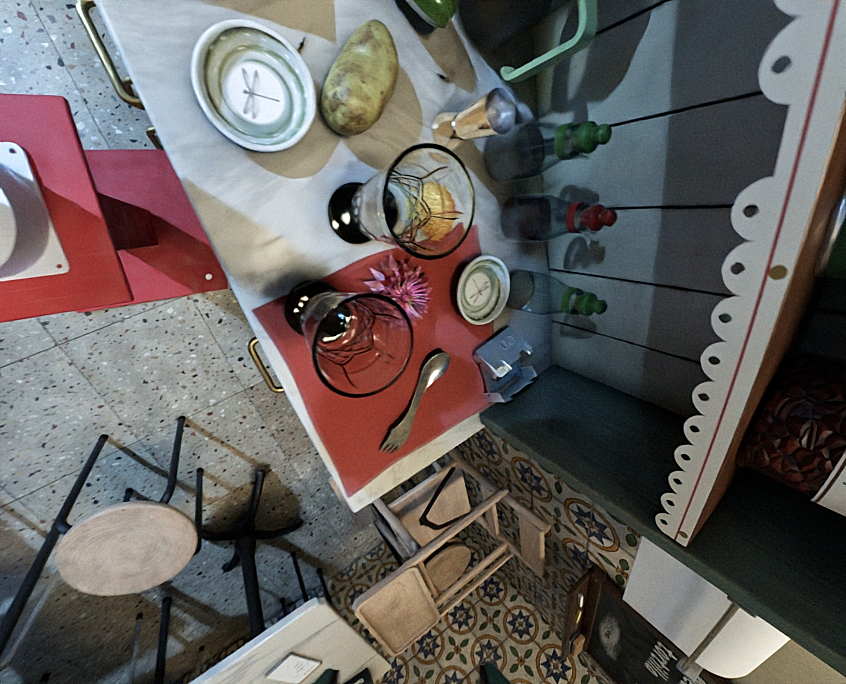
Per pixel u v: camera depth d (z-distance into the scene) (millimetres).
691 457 254
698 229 325
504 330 503
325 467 1510
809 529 277
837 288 253
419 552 830
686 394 414
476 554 1711
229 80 241
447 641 1390
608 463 404
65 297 331
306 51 267
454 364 484
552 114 400
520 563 1317
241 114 253
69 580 684
